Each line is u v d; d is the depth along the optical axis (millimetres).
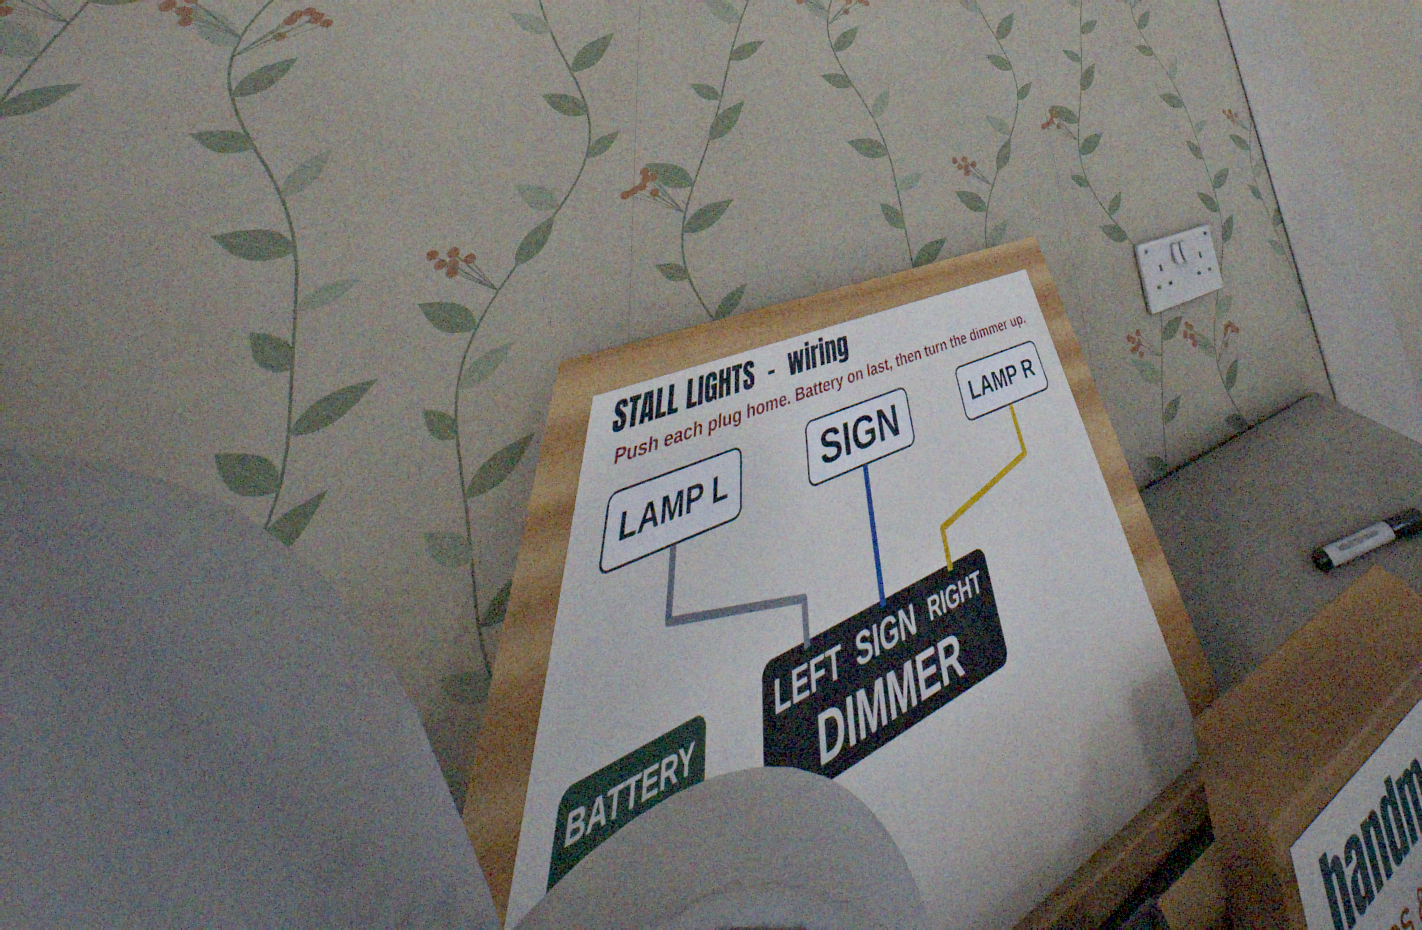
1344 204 762
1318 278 698
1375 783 237
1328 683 263
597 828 237
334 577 318
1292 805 222
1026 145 594
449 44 419
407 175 386
